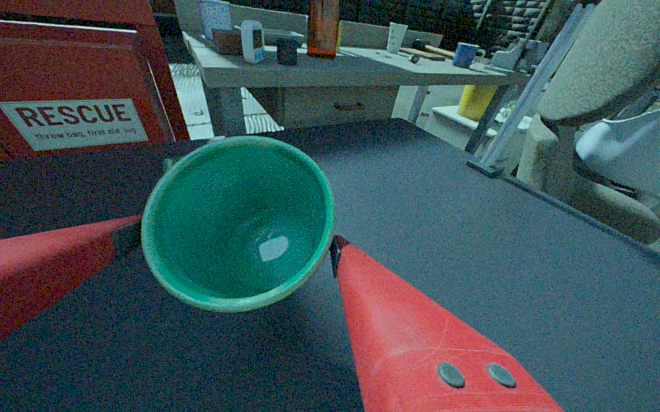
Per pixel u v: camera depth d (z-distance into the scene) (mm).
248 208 166
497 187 466
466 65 964
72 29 633
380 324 54
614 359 229
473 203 411
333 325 221
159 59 810
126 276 234
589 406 196
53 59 511
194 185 114
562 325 250
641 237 876
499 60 1023
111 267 239
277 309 227
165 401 167
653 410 199
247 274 165
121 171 360
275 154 117
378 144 557
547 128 584
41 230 262
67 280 66
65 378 170
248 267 169
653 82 389
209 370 183
